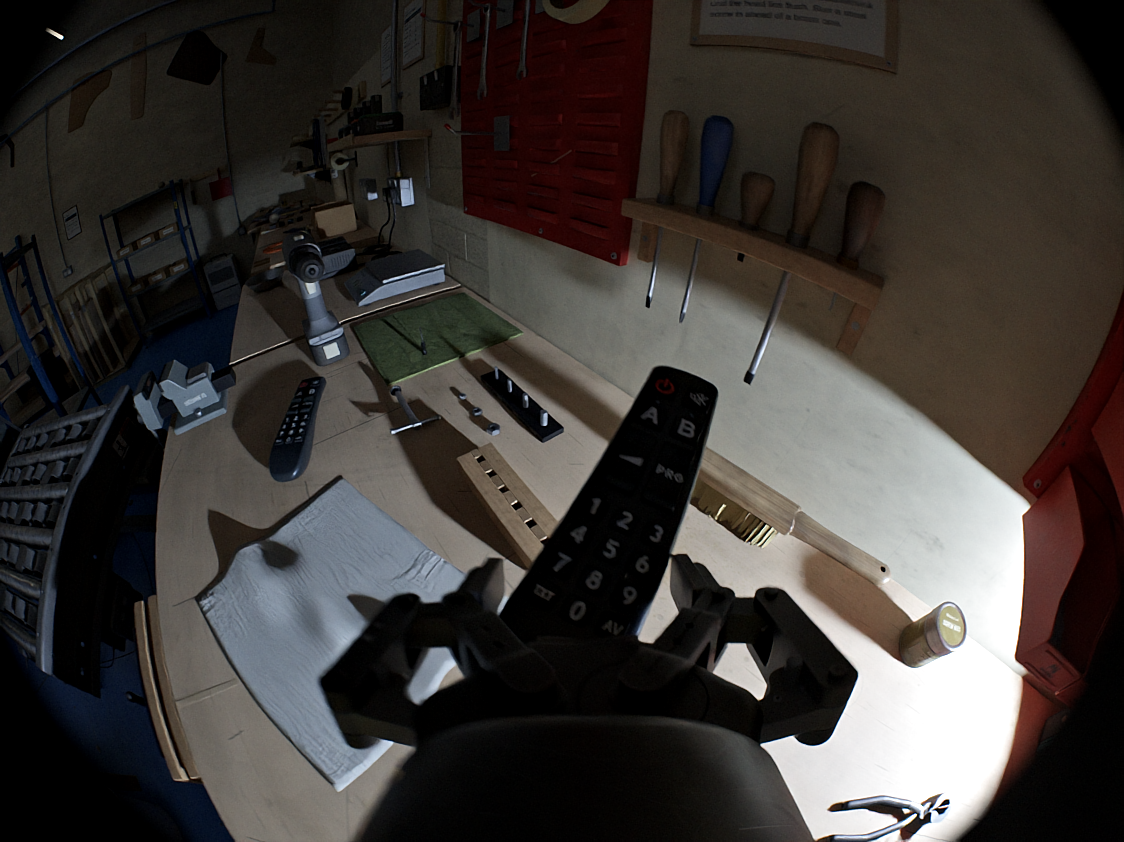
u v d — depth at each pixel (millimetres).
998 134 93
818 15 157
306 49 2139
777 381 363
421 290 863
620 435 195
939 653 153
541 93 426
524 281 678
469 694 64
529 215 560
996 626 142
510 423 499
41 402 1048
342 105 1056
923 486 245
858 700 177
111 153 1190
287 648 218
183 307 2409
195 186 2140
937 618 177
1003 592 146
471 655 88
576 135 425
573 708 60
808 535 286
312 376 560
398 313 749
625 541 151
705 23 238
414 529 354
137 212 1748
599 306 547
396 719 56
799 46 190
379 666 69
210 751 94
